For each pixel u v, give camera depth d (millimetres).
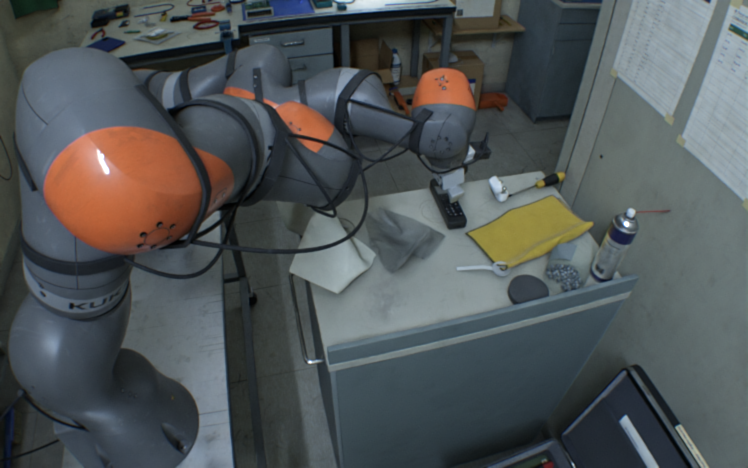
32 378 598
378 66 3092
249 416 1748
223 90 1043
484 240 1126
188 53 2105
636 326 1085
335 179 714
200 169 427
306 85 951
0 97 2324
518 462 1178
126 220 373
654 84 906
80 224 370
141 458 828
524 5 3017
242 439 1681
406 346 916
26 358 595
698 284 872
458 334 935
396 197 1242
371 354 905
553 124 3217
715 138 778
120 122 371
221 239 1376
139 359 840
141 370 816
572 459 1110
